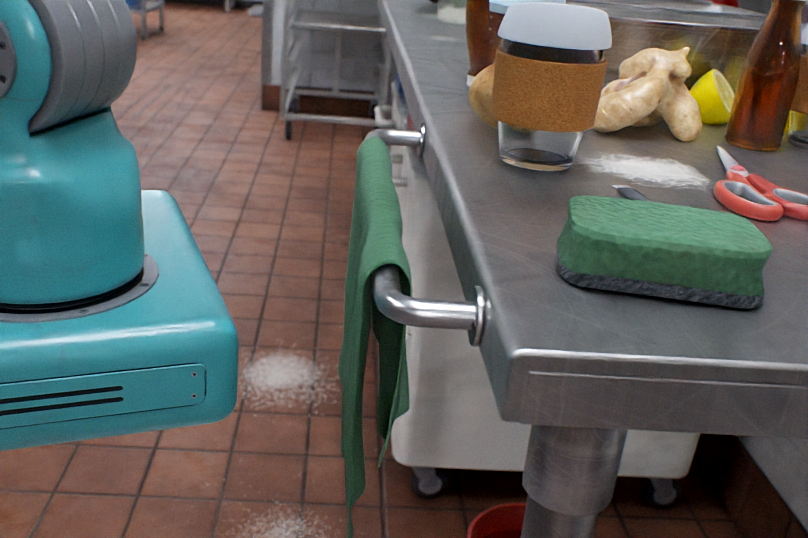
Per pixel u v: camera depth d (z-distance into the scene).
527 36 0.632
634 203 0.495
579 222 0.455
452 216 0.602
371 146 0.750
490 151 0.725
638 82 0.818
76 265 0.524
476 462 1.638
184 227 0.696
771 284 0.490
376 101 4.744
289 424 1.909
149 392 0.531
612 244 0.444
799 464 1.503
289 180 3.628
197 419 0.555
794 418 0.407
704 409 0.403
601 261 0.450
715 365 0.394
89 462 1.722
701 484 1.827
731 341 0.414
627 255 0.445
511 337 0.401
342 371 0.765
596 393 0.397
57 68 0.478
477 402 1.582
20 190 0.493
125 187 0.550
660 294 0.452
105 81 0.524
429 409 1.584
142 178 3.484
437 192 0.698
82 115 0.543
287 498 1.669
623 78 0.851
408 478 1.761
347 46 4.722
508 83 0.655
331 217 3.232
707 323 0.432
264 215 3.190
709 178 0.702
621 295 0.456
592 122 0.670
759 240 0.452
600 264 0.450
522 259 0.494
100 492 1.639
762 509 1.605
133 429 0.541
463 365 1.548
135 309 0.545
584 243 0.451
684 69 0.799
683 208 0.494
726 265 0.441
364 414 1.973
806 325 0.440
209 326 0.539
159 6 7.197
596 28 0.631
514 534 1.426
